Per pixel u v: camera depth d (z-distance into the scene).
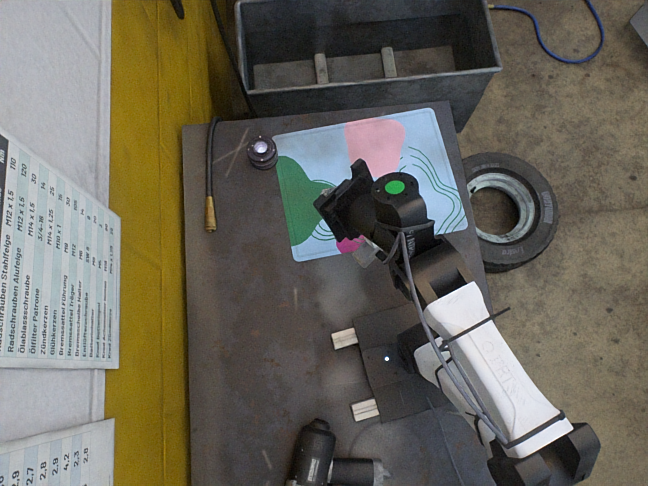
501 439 0.473
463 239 0.979
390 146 1.036
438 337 0.745
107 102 0.672
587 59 2.114
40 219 0.463
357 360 0.911
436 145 1.037
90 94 0.618
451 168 1.023
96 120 0.628
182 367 0.905
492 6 2.189
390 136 1.043
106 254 0.606
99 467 0.532
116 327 0.613
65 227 0.510
